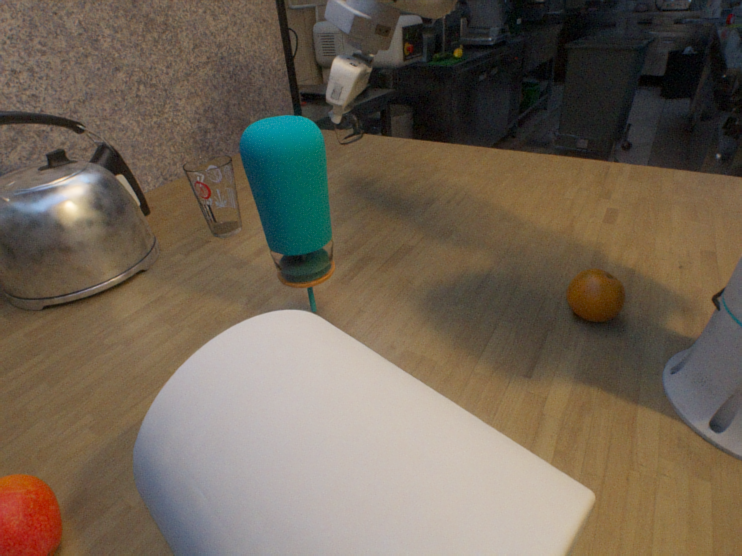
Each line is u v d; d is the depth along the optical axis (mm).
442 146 1201
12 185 617
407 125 2459
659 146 3622
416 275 672
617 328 541
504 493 198
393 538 184
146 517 378
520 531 182
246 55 1217
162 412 273
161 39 998
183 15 1029
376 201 917
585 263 668
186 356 552
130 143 996
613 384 467
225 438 242
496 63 3050
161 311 637
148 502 273
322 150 471
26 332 616
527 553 173
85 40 864
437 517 188
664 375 465
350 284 663
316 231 505
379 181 1012
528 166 1029
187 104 1097
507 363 505
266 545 201
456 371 500
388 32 730
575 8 6023
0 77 762
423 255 720
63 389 516
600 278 524
